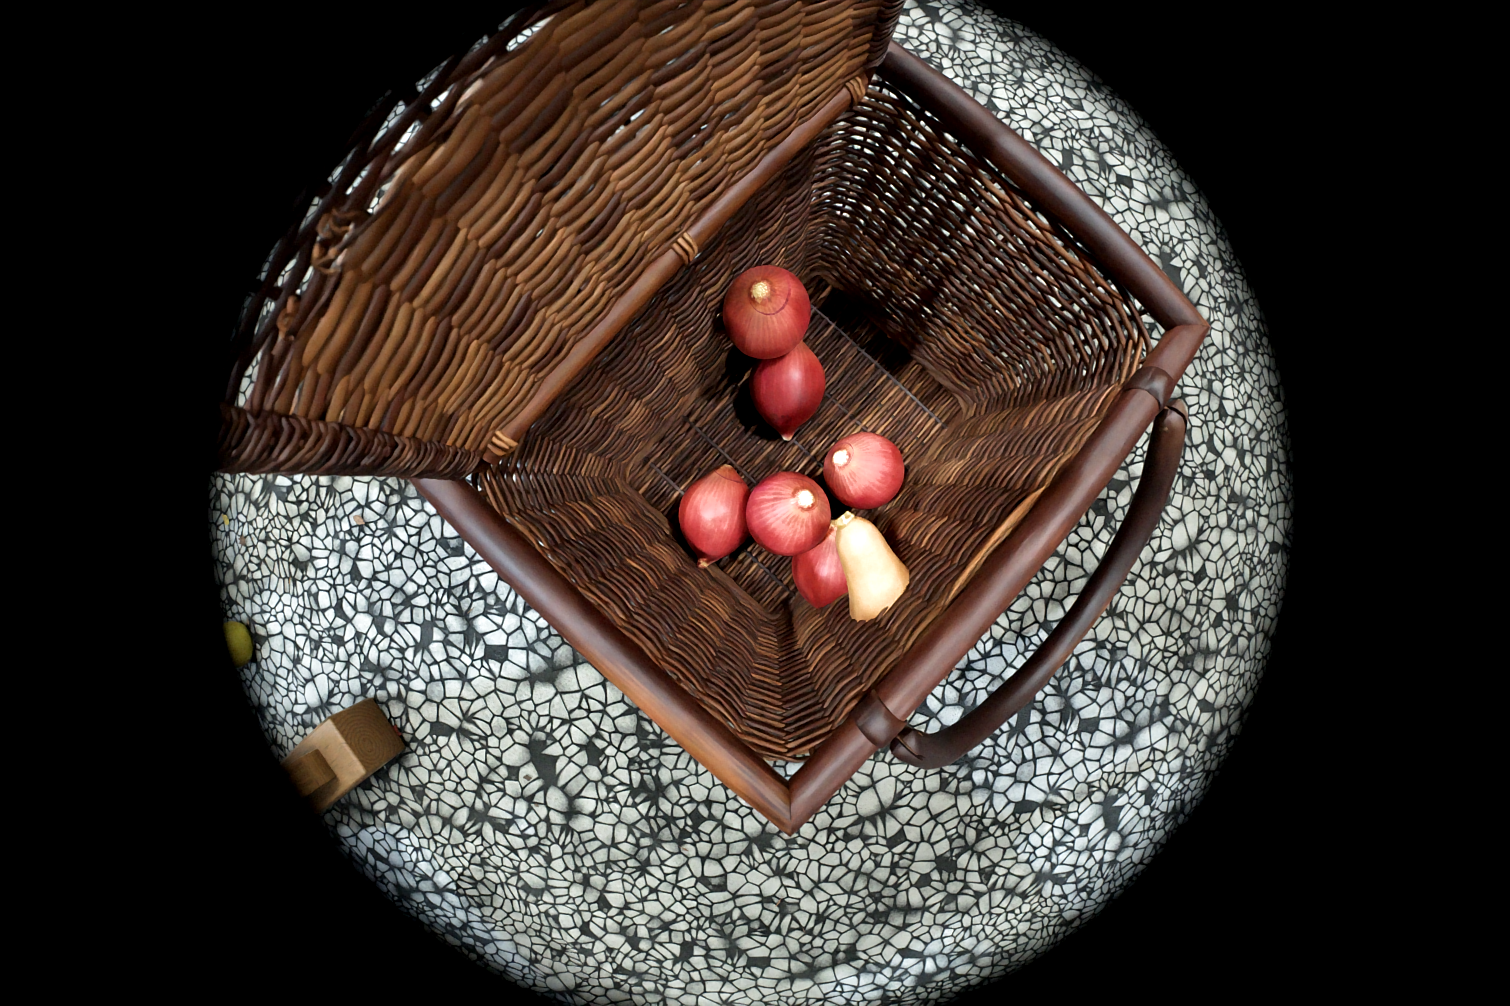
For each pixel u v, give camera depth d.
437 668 0.471
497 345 0.202
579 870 0.464
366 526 0.475
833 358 0.473
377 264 0.126
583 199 0.186
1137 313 0.272
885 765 0.468
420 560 0.474
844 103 0.257
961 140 0.275
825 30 0.200
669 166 0.209
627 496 0.449
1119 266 0.255
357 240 0.115
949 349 0.430
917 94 0.260
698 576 0.418
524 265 0.184
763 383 0.407
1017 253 0.311
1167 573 0.474
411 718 0.469
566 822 0.466
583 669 0.471
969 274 0.351
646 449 0.466
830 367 0.472
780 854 0.465
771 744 0.274
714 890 0.464
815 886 0.464
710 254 0.322
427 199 0.128
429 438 0.198
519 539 0.250
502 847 0.465
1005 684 0.348
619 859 0.465
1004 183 0.276
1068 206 0.252
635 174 0.196
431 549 0.474
